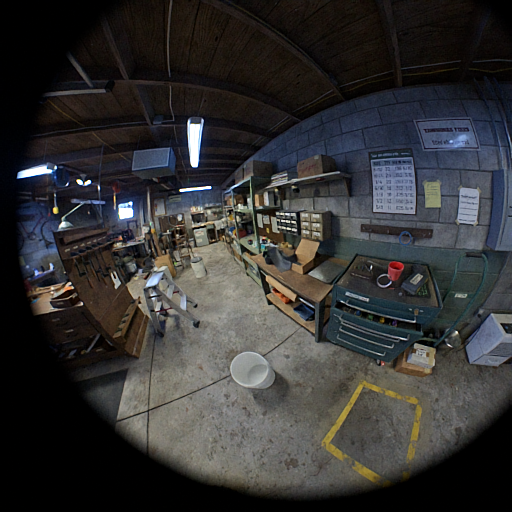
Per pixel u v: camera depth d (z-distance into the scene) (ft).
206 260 8.673
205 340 1.973
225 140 5.037
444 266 1.425
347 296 1.934
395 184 2.326
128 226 4.607
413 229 2.089
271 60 1.273
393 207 2.456
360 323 1.481
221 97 2.120
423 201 1.882
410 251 2.212
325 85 2.301
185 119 2.137
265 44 0.771
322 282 2.701
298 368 1.656
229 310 3.946
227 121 3.449
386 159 2.350
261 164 4.852
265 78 1.879
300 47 0.949
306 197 4.482
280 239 5.958
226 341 2.286
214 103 2.249
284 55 1.165
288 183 3.827
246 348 2.222
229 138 4.967
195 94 1.489
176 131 2.560
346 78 1.873
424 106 1.115
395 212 2.433
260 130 4.700
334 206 3.721
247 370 1.336
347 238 3.560
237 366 1.183
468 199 0.905
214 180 12.414
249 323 3.436
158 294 1.671
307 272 3.213
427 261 1.831
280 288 3.237
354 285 1.953
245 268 6.898
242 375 1.049
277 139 5.115
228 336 2.541
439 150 1.277
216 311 3.664
